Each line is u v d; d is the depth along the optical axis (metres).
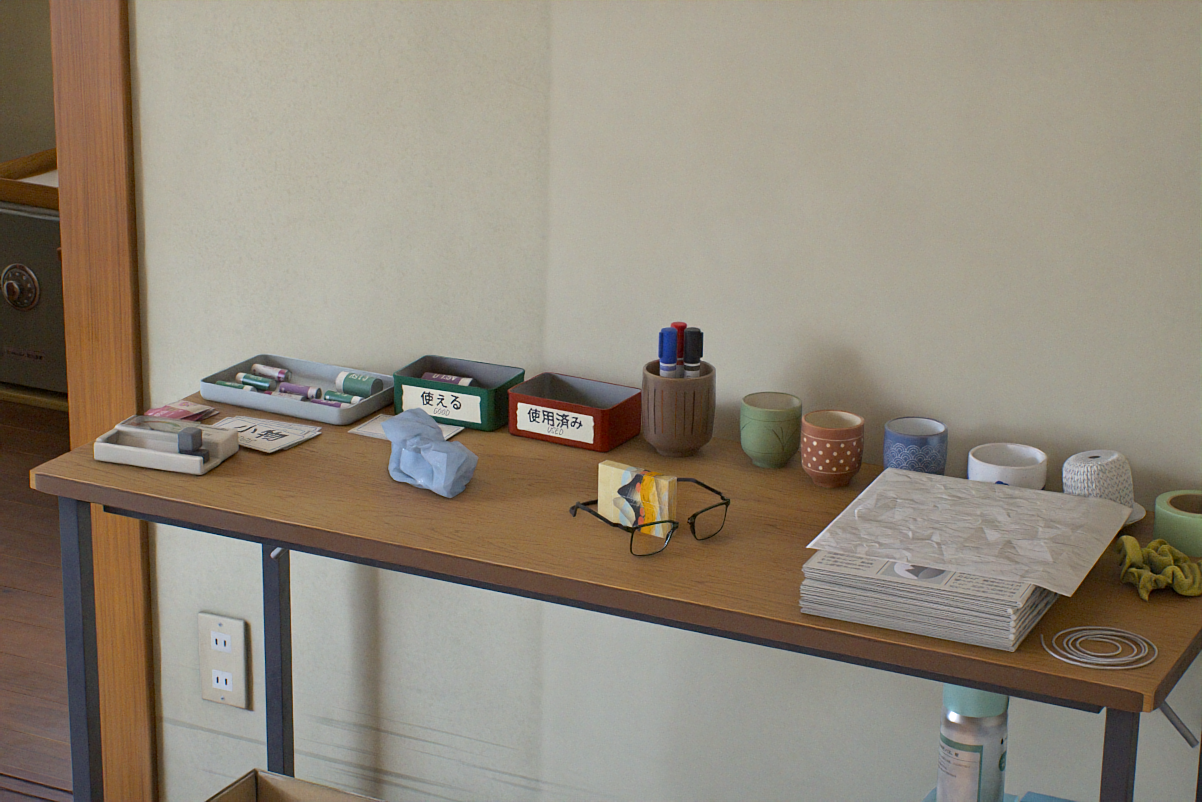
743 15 3.140
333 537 2.934
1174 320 3.009
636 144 3.247
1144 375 3.042
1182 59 2.926
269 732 3.617
